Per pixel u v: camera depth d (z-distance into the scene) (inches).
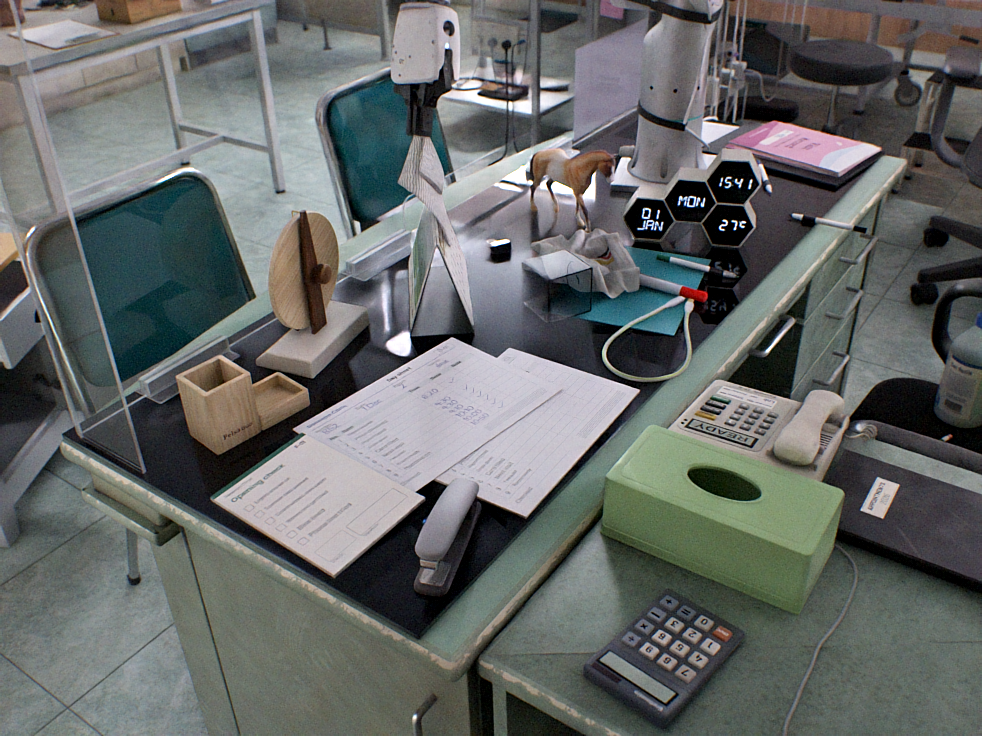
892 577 40.53
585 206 66.36
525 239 67.09
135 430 49.36
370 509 43.29
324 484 44.84
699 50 68.71
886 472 45.30
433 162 54.08
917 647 37.38
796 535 38.11
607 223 68.97
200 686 58.96
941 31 142.67
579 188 65.68
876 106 179.13
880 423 55.67
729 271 62.37
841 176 74.43
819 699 35.49
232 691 56.17
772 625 38.53
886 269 124.63
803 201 71.42
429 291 60.95
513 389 51.25
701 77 70.10
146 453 47.72
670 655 36.74
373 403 50.49
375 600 39.16
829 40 140.06
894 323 113.21
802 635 38.05
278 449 47.11
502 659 37.46
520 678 36.72
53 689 71.74
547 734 44.69
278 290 50.93
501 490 44.47
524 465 45.95
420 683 42.34
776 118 152.01
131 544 77.06
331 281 55.82
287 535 42.19
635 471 41.70
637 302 59.08
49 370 90.59
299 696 50.78
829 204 70.86
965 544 41.14
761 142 79.68
